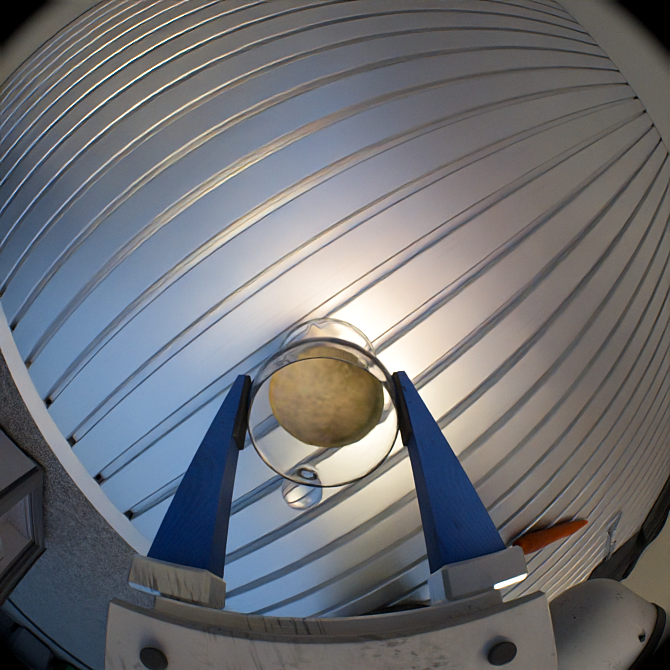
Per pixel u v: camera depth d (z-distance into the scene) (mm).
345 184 218
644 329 292
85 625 935
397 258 241
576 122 249
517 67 232
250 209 210
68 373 203
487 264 253
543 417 275
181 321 210
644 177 283
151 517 217
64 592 906
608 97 263
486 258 252
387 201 236
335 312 225
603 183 261
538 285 251
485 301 242
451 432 248
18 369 188
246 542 231
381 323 231
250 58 193
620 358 286
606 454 296
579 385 271
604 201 262
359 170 218
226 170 206
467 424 250
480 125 229
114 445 208
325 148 213
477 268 252
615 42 203
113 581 960
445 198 230
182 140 195
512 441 260
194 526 77
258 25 188
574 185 252
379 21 204
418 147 223
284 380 142
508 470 263
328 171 225
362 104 217
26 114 150
